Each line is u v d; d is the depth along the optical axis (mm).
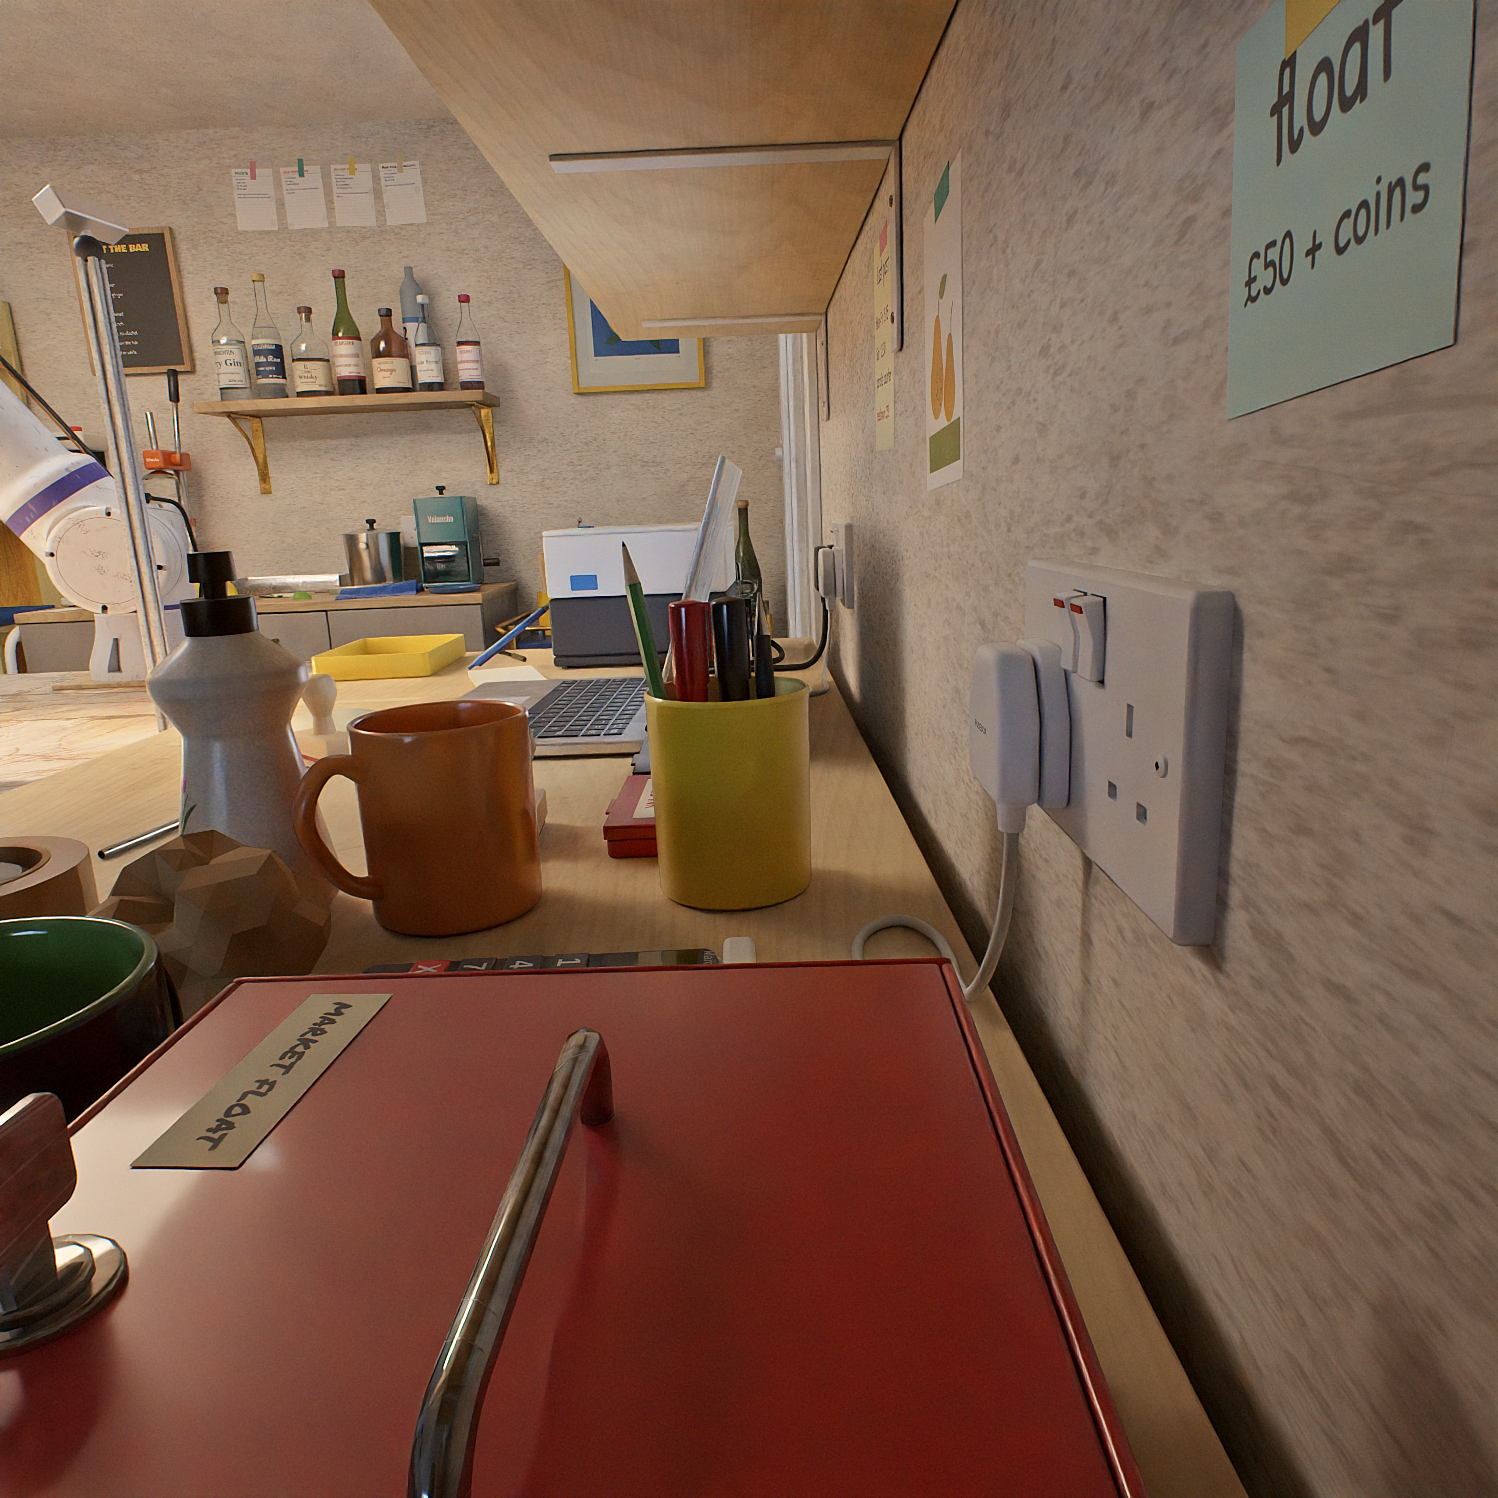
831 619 1117
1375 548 181
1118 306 298
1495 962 156
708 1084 184
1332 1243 205
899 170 662
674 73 542
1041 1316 129
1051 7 347
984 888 510
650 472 2955
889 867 547
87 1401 123
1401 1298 183
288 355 2877
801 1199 153
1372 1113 190
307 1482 111
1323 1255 209
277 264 2824
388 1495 109
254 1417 120
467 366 2754
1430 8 160
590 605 1260
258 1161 168
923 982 219
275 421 2916
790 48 519
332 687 833
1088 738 313
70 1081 212
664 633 1264
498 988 225
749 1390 120
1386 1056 184
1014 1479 108
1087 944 352
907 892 512
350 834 646
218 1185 162
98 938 266
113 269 2806
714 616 515
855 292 947
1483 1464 164
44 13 2103
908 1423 115
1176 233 257
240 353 2754
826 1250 142
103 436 2784
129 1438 118
